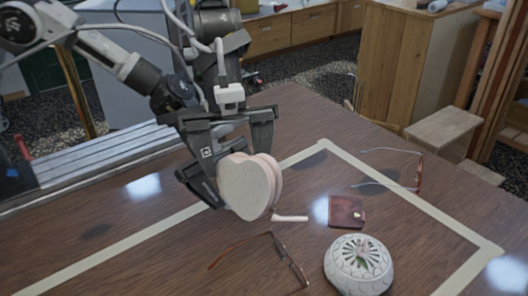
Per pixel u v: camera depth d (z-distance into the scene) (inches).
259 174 20.26
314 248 27.76
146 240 28.44
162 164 36.09
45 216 30.53
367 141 39.10
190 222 29.93
